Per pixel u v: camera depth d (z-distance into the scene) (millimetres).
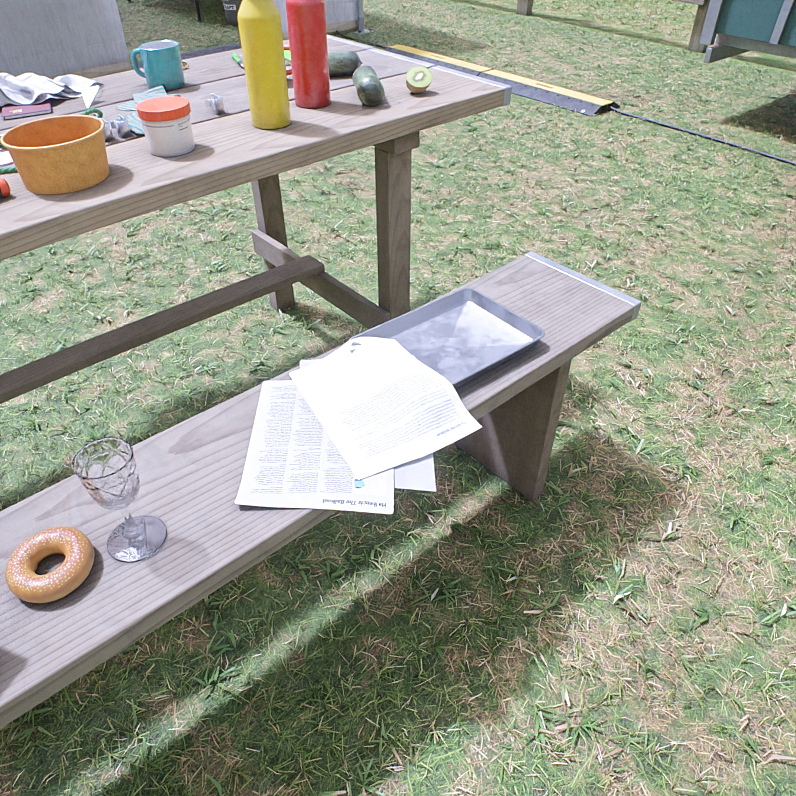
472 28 5284
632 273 2251
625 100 3789
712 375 1820
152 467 939
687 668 1151
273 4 1071
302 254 2356
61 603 770
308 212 2622
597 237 2456
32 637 736
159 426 1661
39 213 918
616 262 2310
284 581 1313
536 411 1320
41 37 3767
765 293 2155
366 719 1107
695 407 1717
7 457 1577
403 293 1578
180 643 1212
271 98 1145
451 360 1125
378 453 956
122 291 2159
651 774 1035
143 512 876
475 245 2410
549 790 1019
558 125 3432
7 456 1579
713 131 3363
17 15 3644
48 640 733
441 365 1114
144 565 812
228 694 1139
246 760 1055
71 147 932
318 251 2374
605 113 3595
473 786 1025
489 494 1468
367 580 1314
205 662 1184
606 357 1883
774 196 2764
